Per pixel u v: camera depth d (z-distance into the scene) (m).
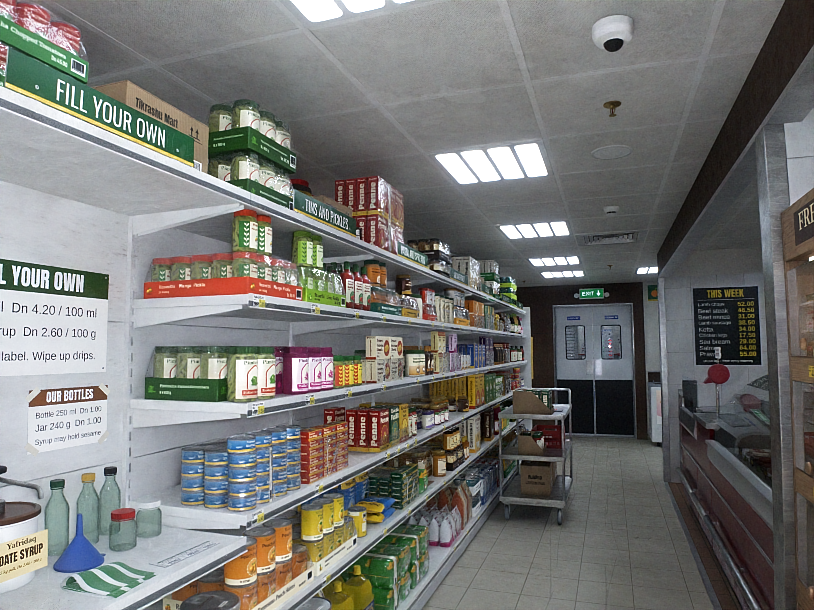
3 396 1.407
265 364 1.779
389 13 1.652
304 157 2.907
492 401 5.105
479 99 2.242
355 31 1.748
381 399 3.798
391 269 3.105
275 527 1.836
